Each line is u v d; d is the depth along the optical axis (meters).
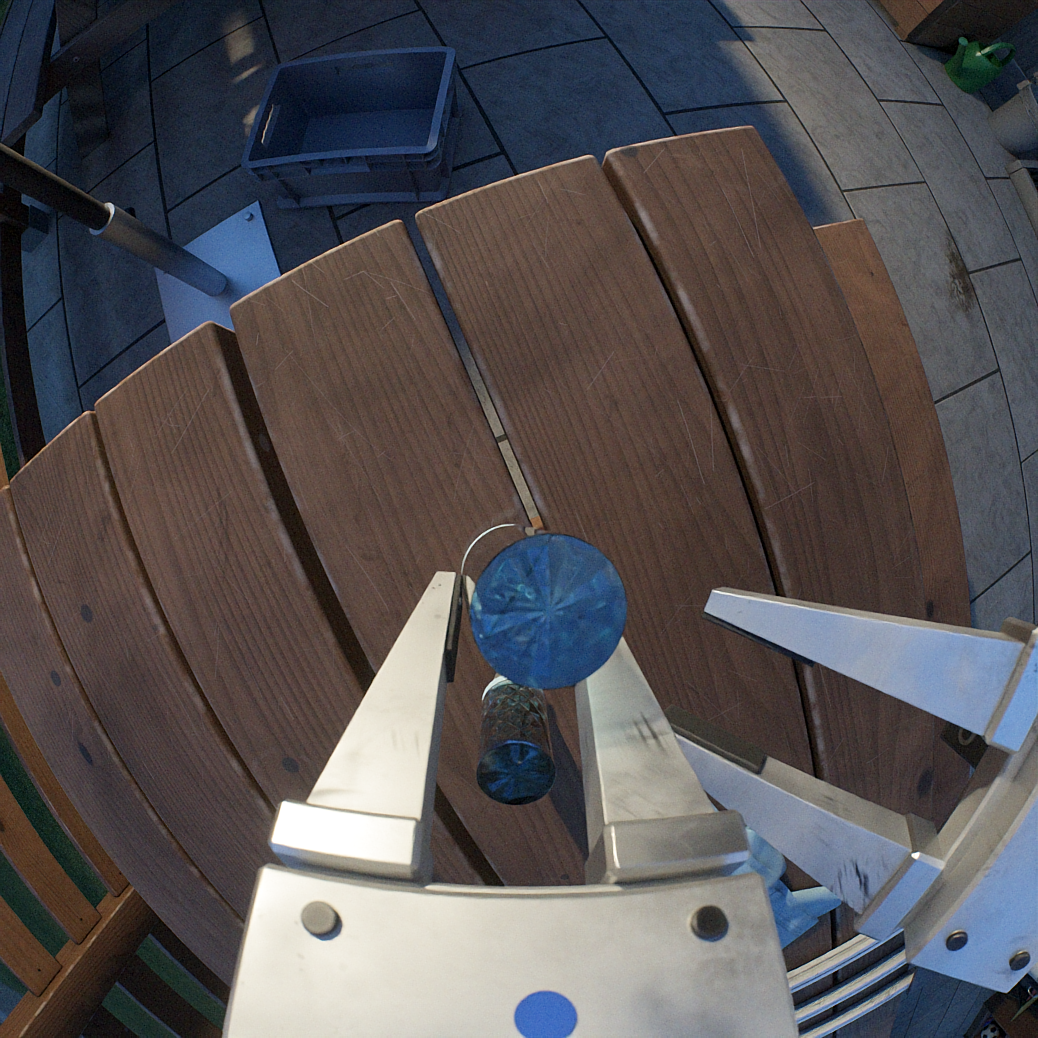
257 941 0.052
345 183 0.853
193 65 0.840
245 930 0.053
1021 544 1.088
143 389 0.252
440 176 0.899
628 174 0.249
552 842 0.294
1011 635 0.084
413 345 0.257
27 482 0.253
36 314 0.907
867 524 0.277
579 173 0.248
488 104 0.913
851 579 0.281
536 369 0.261
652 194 0.251
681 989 0.051
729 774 0.114
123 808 0.284
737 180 0.250
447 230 0.250
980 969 0.054
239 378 0.270
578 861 0.296
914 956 0.067
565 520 0.270
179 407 0.254
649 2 0.875
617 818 0.088
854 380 0.267
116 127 0.849
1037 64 0.624
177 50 0.824
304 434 0.260
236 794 0.283
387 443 0.262
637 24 0.887
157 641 0.270
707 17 0.883
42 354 0.923
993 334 1.011
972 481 1.055
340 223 0.937
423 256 0.955
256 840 0.288
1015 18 0.523
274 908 0.057
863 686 0.290
